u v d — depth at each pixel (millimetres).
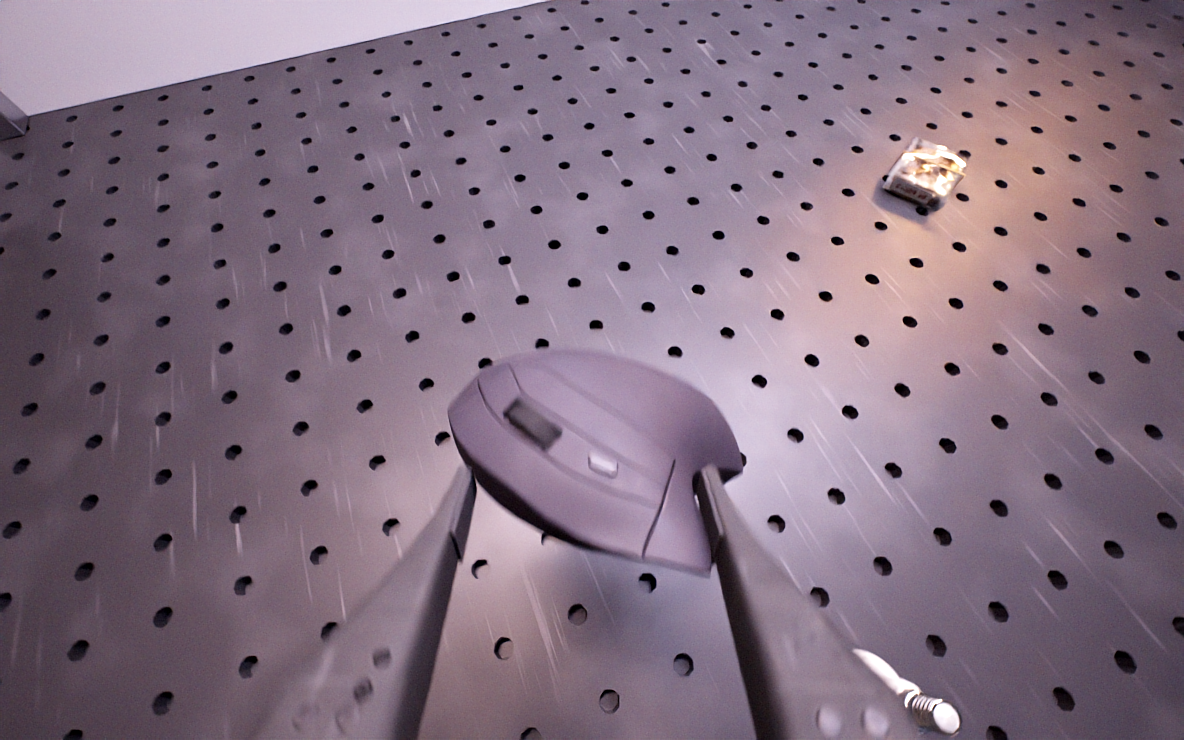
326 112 551
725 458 180
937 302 414
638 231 458
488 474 145
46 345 406
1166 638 294
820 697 92
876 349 393
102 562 323
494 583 314
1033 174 488
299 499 341
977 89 555
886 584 310
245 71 591
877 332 401
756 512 333
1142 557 316
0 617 308
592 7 652
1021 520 328
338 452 357
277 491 344
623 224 462
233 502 341
